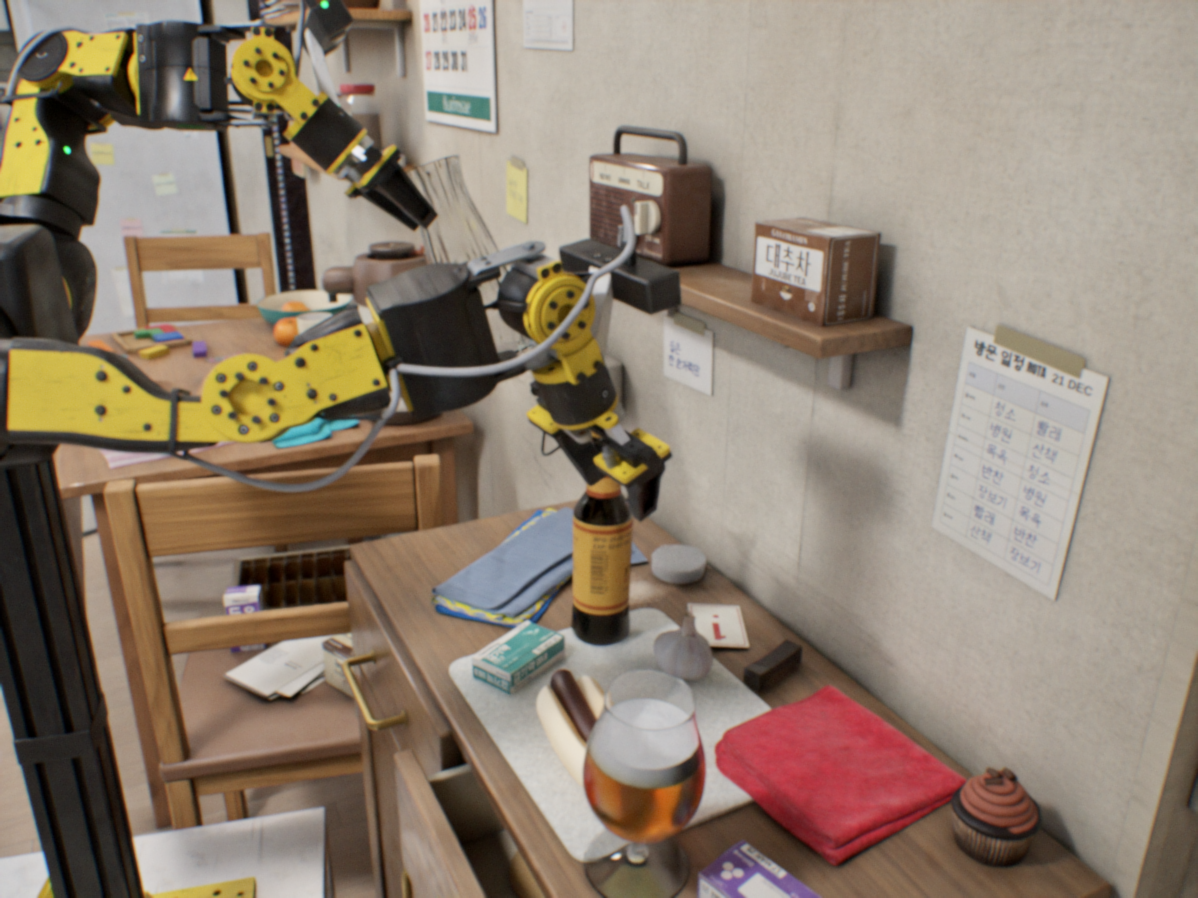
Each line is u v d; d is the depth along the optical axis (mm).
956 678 870
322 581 2557
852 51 863
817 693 943
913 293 843
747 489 1122
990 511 802
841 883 741
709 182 1050
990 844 749
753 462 1102
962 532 833
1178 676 676
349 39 2359
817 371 976
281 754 1436
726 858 731
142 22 3637
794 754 855
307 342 665
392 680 1074
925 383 847
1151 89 629
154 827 1897
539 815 805
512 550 1208
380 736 1194
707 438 1182
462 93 1719
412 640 1045
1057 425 731
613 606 1011
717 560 1206
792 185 965
